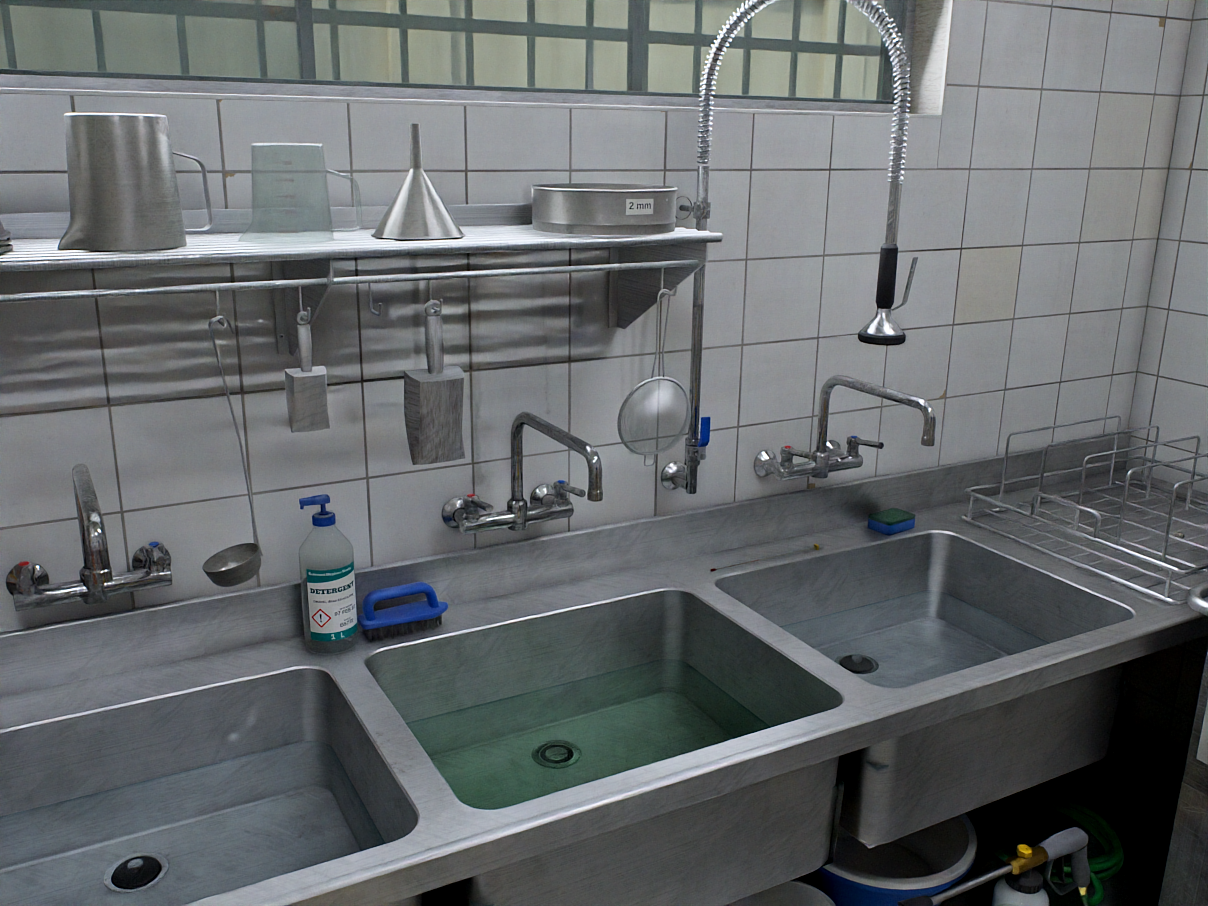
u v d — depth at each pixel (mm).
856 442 2325
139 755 1693
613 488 2162
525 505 1967
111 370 1657
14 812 1622
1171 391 2798
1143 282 2795
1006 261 2533
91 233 1395
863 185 2270
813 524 2424
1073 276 2659
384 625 1877
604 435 2119
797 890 2064
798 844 1732
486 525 1939
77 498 1603
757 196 2148
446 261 1871
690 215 2084
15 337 1582
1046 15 2395
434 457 1631
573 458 2098
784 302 2249
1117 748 2876
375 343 1847
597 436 2112
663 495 2226
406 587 1900
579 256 1992
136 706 1674
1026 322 2620
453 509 1985
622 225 1701
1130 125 2618
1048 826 2545
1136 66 2575
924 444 2017
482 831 1372
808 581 2301
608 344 2070
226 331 1724
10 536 1648
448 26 1941
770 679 1900
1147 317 2831
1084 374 2776
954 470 2602
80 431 1658
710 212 2104
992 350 2588
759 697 1934
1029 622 2273
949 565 2455
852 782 1837
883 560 2396
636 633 2111
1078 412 2803
